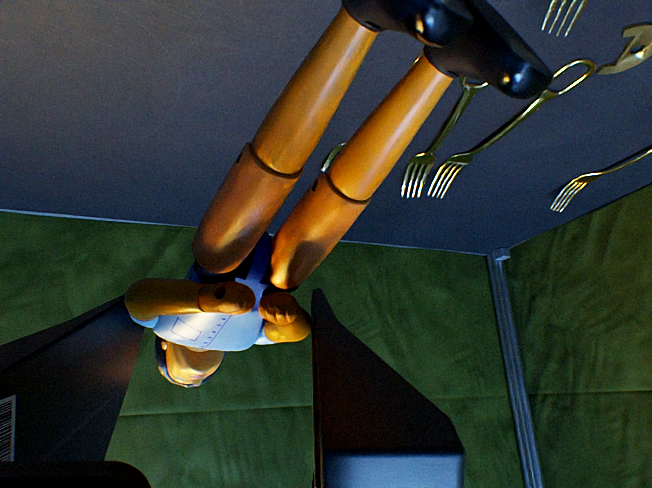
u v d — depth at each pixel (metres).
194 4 0.264
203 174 0.459
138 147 0.406
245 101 0.351
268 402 0.558
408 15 0.052
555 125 0.403
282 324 0.109
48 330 0.102
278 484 0.531
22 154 0.408
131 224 0.569
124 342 0.124
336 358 0.087
